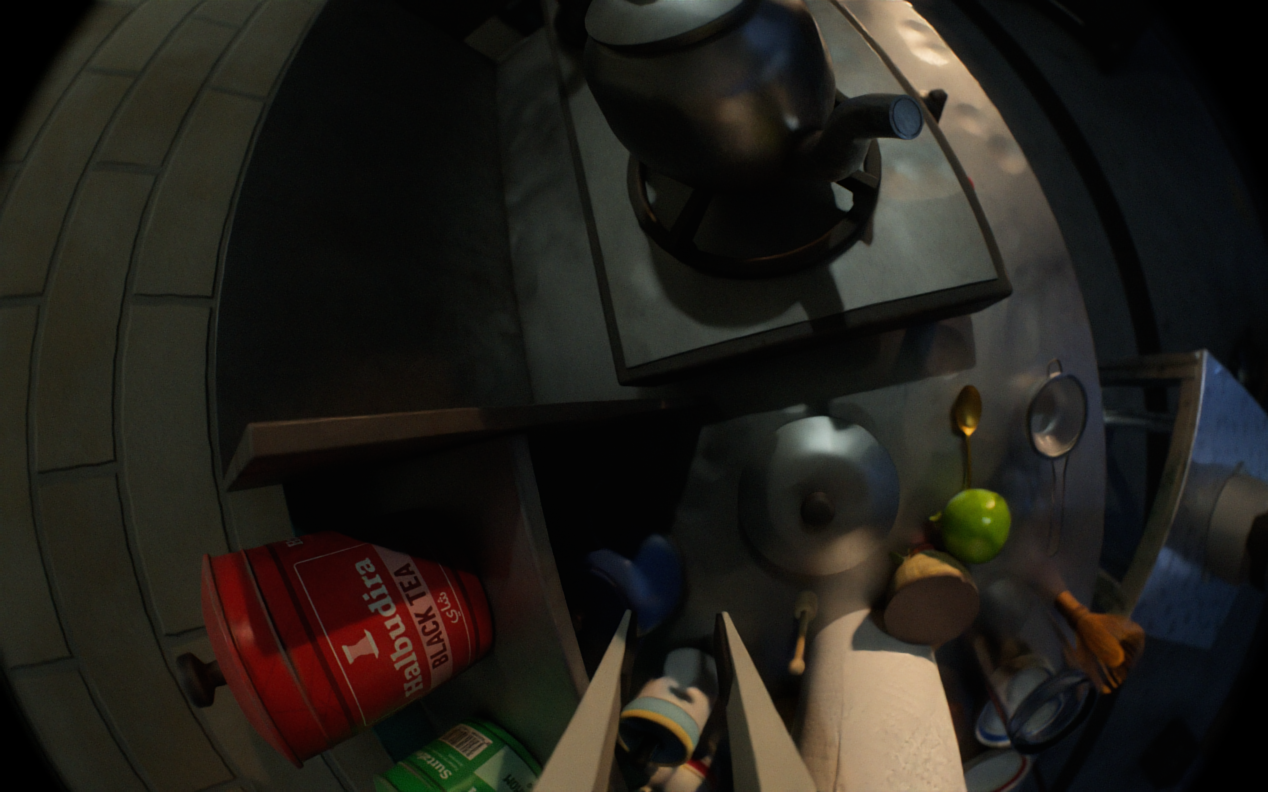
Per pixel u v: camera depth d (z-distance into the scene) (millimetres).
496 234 427
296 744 65
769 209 225
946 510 220
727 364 279
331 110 219
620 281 282
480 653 155
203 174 145
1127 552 469
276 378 193
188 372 157
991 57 522
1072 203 525
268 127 165
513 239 445
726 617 113
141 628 82
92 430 78
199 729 87
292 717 68
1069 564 176
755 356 262
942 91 153
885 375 270
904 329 259
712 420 345
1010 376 213
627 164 271
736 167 149
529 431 178
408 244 310
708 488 350
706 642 359
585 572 289
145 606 92
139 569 96
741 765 61
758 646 333
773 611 325
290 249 203
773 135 128
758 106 113
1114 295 490
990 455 226
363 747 198
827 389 295
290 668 75
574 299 406
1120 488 515
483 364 381
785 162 145
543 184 418
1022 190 179
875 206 191
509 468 146
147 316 122
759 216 229
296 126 190
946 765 101
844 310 210
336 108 224
